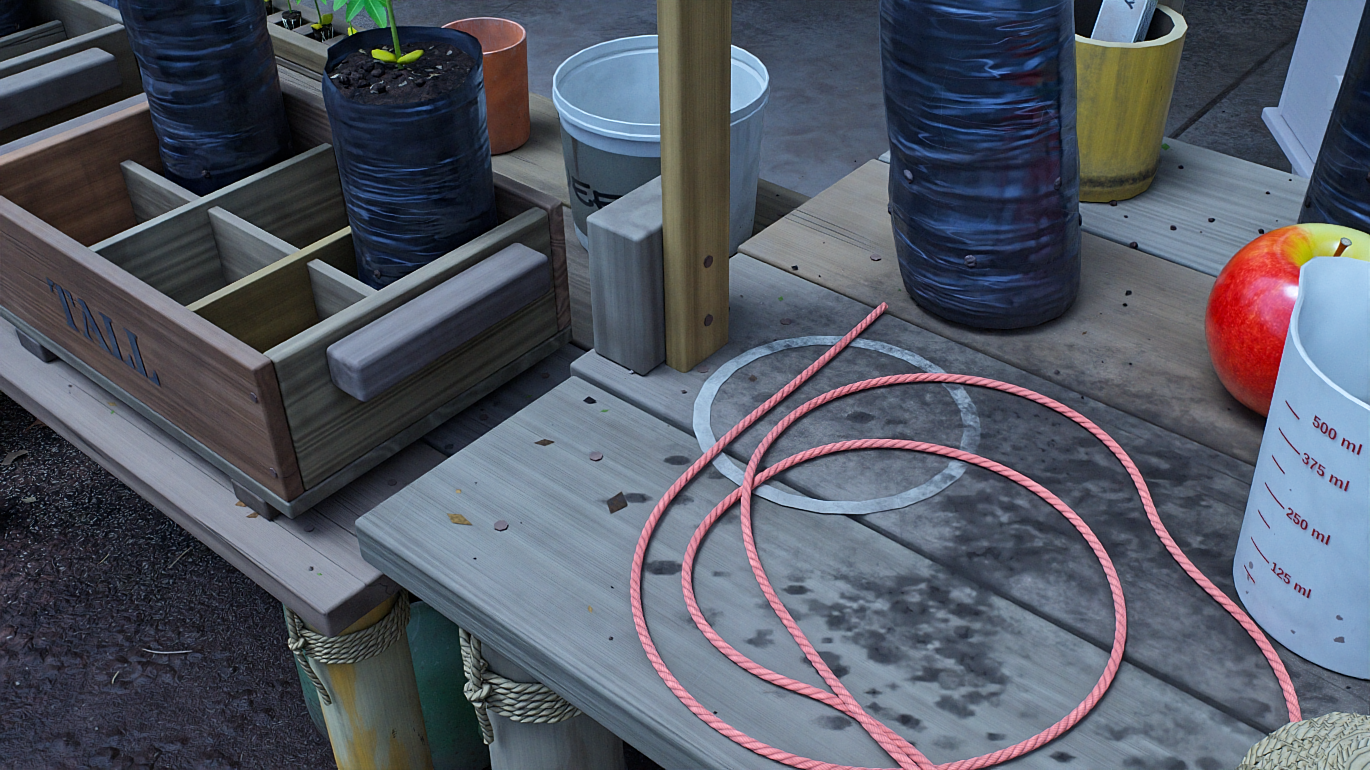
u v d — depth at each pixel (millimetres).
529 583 486
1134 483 524
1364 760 346
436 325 712
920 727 431
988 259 585
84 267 745
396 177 731
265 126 879
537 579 488
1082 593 478
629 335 575
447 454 801
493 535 506
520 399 836
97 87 993
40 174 867
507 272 748
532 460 541
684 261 552
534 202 797
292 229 912
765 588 477
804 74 2318
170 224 837
